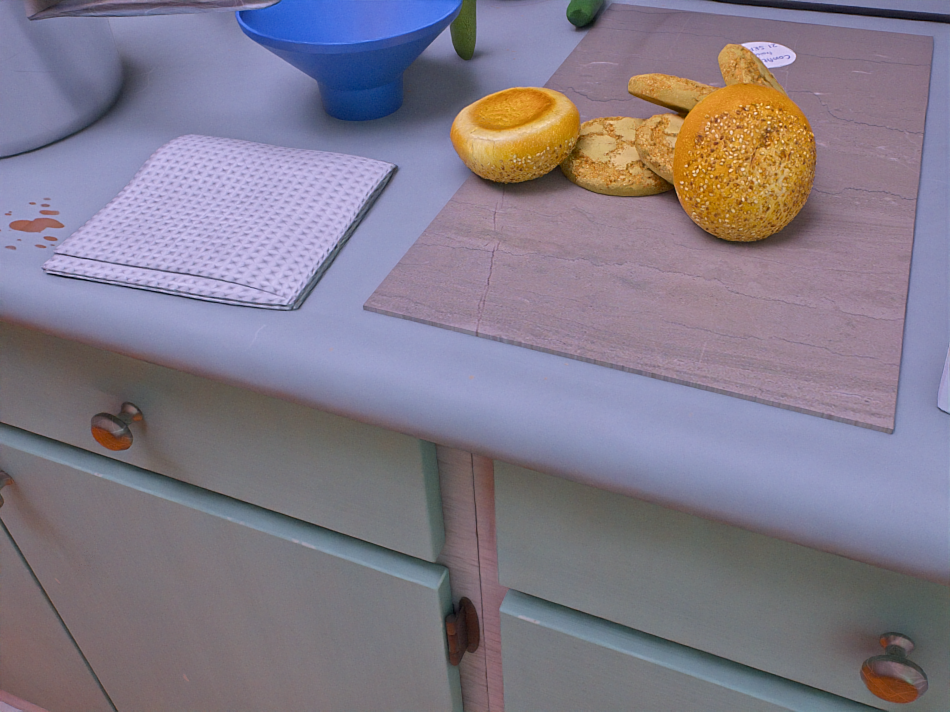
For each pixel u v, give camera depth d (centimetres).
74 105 57.0
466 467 50.1
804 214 47.2
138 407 56.0
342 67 52.7
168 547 66.9
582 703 57.5
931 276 43.2
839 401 36.6
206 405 52.9
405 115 58.4
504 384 38.4
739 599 45.0
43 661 96.7
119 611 78.9
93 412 58.6
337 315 42.7
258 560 62.6
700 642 48.5
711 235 46.1
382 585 58.0
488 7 72.5
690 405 37.2
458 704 66.7
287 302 42.8
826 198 48.3
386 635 62.2
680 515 42.8
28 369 58.4
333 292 44.1
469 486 51.1
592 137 51.0
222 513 60.9
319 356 40.7
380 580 57.7
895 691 40.5
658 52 63.7
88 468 64.5
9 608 90.0
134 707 94.4
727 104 42.8
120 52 68.2
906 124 54.3
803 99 57.3
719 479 35.0
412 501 50.8
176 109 60.4
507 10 71.8
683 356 39.1
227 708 83.6
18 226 49.7
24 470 68.3
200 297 43.6
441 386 38.8
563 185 50.4
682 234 46.2
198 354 42.9
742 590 44.5
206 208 49.2
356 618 62.3
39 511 72.0
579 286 43.2
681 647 52.1
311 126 57.7
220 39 69.5
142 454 59.6
